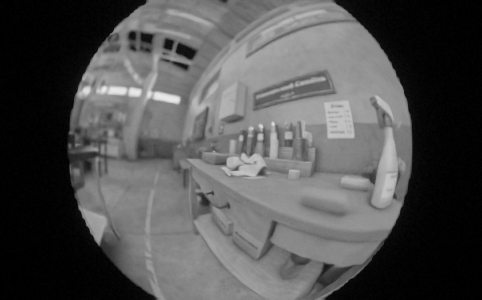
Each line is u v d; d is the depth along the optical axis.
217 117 1.711
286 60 0.716
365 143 0.262
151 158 4.055
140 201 0.783
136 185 1.111
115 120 2.413
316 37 0.371
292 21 0.475
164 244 0.385
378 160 0.123
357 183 0.138
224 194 0.297
